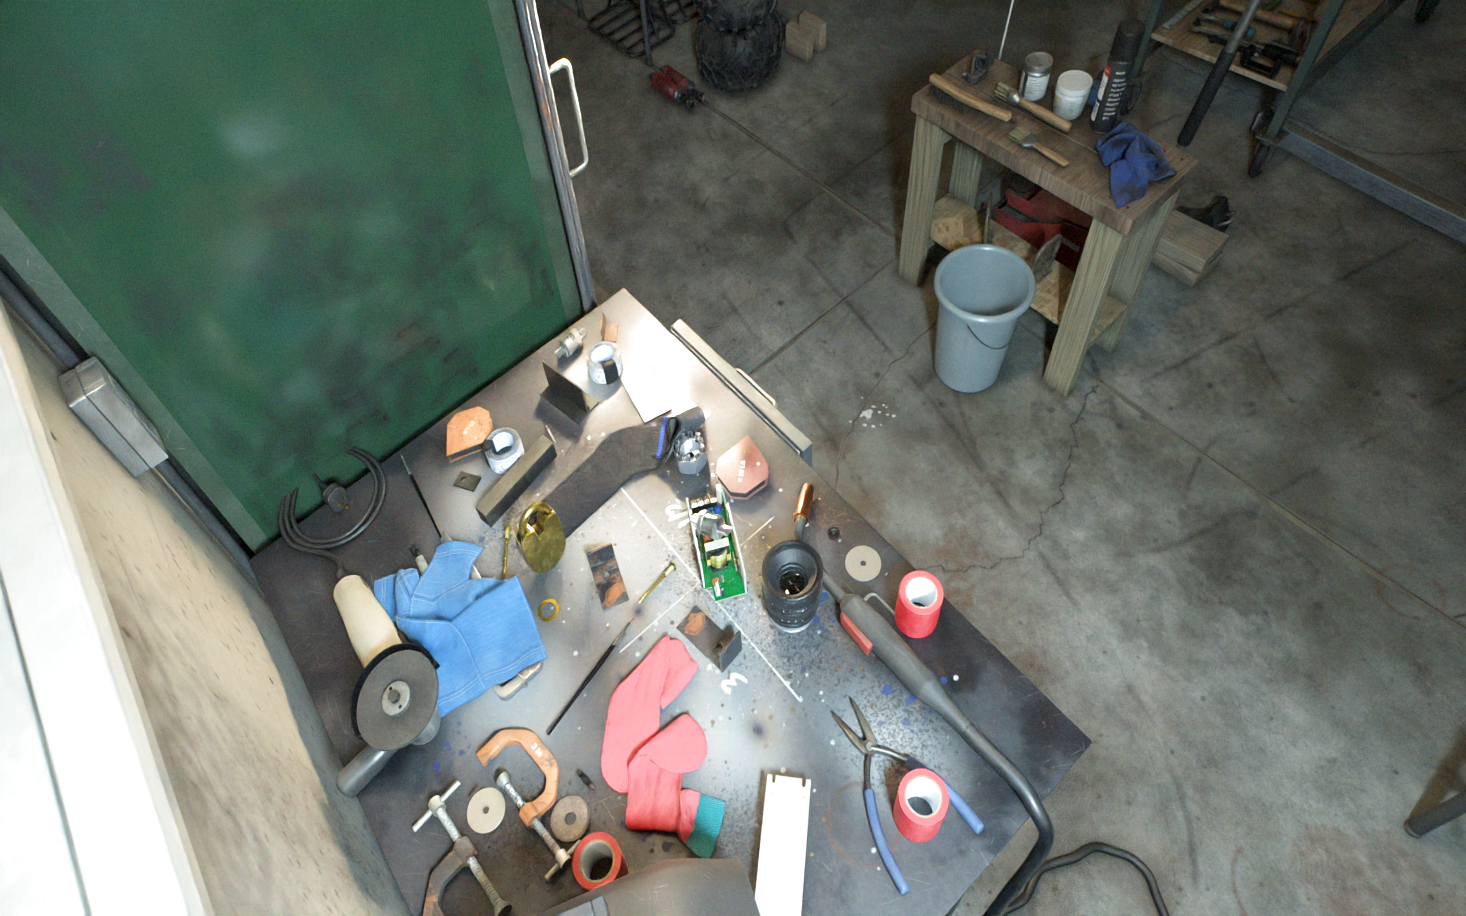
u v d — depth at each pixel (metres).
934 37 3.261
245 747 0.782
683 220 2.864
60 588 0.505
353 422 1.231
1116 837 1.694
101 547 0.721
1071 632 1.932
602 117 3.249
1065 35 3.158
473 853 0.910
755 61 3.112
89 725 0.454
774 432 1.182
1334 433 2.122
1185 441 2.169
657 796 0.928
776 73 3.264
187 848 0.503
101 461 0.875
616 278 2.750
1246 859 1.645
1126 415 2.228
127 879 0.407
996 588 2.012
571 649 1.043
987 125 2.084
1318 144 2.595
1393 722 1.746
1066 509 2.101
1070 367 2.214
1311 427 2.139
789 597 0.946
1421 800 1.665
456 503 1.184
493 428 1.250
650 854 0.904
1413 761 1.703
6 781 0.442
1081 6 3.242
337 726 1.027
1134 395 2.259
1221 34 2.572
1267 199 2.579
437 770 0.981
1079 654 1.902
